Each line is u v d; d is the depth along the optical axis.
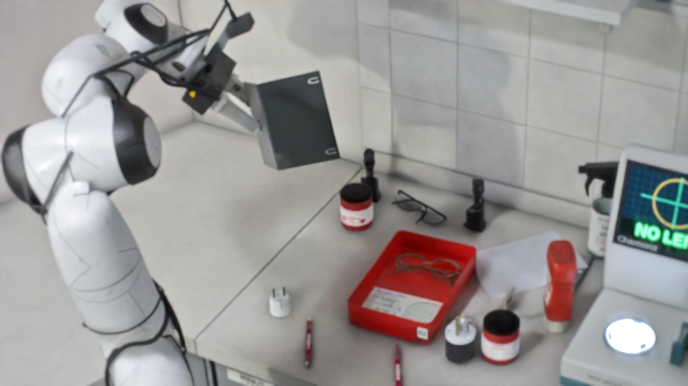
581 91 2.202
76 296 1.539
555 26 2.159
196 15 2.612
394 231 2.372
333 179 2.541
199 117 2.774
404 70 2.389
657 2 2.027
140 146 1.501
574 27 2.139
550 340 2.073
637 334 1.953
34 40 2.411
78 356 2.093
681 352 1.869
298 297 2.210
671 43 2.054
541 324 2.110
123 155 1.497
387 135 2.501
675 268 1.959
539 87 2.246
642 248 1.968
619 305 2.029
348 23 2.410
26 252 2.367
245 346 2.100
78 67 1.544
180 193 2.524
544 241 2.318
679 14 2.017
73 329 2.158
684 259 1.935
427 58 2.345
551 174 2.336
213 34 2.615
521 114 2.299
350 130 2.557
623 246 1.989
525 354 2.046
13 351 2.110
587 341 1.955
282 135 1.955
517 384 1.983
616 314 2.009
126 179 1.518
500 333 1.980
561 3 1.919
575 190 2.326
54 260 2.341
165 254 2.342
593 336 1.965
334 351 2.078
